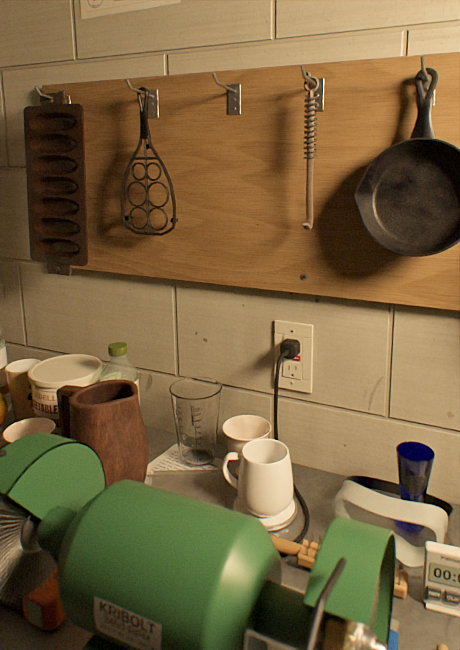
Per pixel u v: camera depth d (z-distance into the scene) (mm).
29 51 1048
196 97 891
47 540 546
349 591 385
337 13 788
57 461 572
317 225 842
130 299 1055
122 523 486
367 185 766
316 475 912
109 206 1011
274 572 484
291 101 823
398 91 754
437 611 640
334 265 842
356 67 773
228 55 873
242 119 863
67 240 1005
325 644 379
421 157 752
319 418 924
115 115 967
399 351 842
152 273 997
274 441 835
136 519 487
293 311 908
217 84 805
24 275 1169
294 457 960
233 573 439
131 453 819
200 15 881
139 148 921
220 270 933
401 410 859
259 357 953
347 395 894
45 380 957
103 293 1082
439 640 604
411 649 593
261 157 861
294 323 906
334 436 918
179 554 453
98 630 470
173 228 918
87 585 466
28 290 1172
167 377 1051
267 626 444
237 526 474
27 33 1042
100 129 987
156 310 1032
